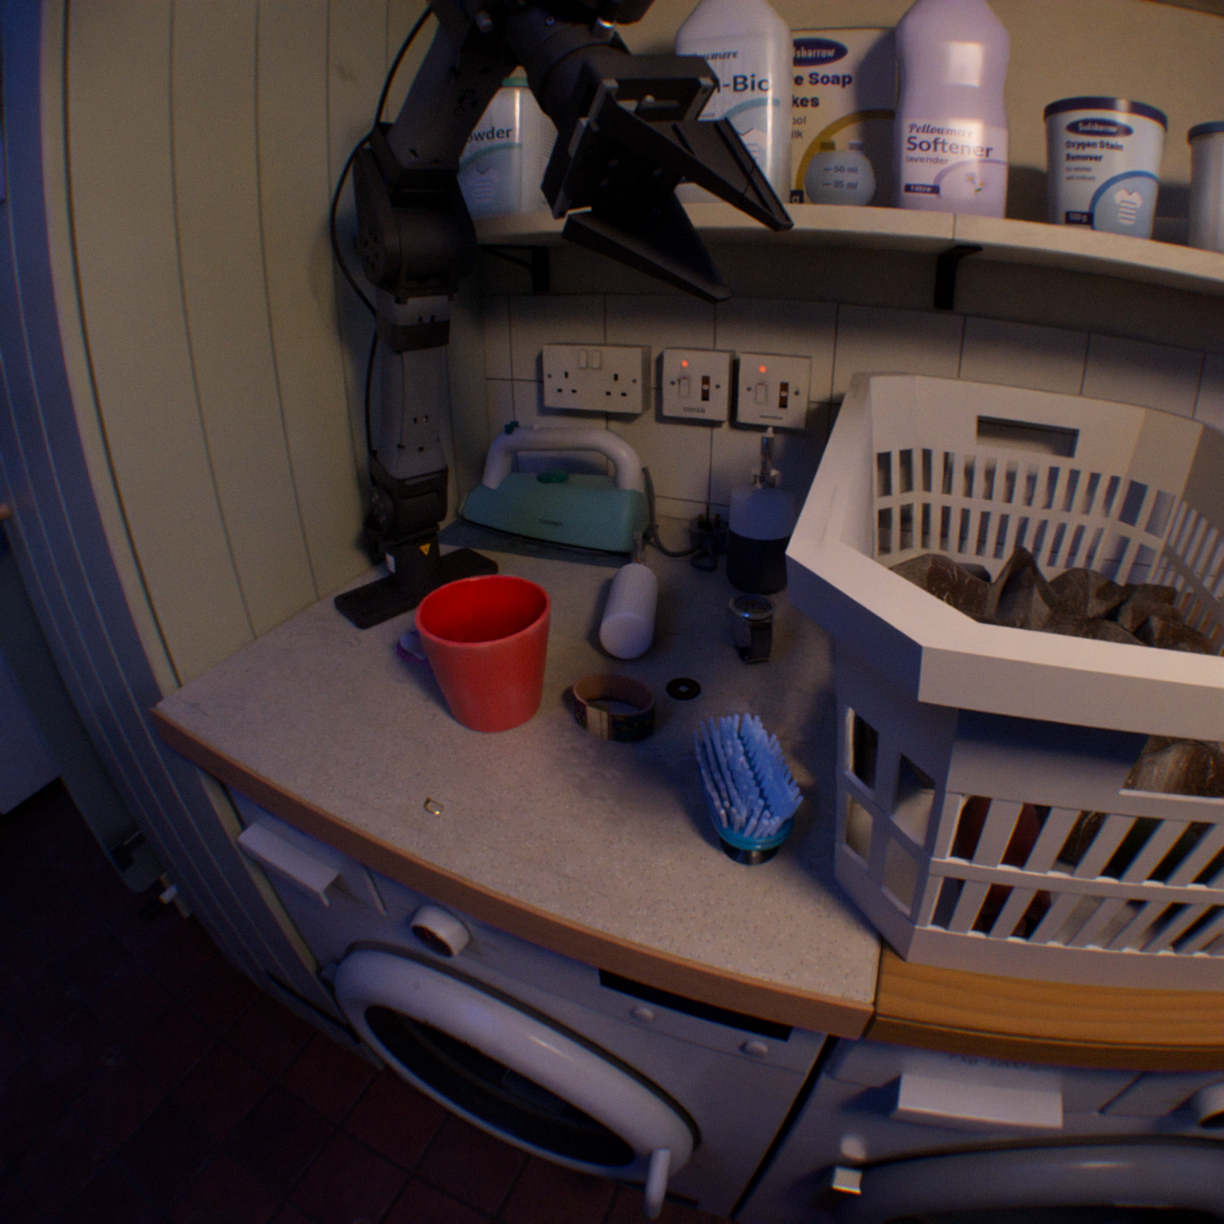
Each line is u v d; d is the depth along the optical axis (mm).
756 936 317
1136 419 585
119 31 325
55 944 897
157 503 469
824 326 740
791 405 756
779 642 608
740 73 487
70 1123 581
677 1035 388
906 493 685
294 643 585
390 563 660
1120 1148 285
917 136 464
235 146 467
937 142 459
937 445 673
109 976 876
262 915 648
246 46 440
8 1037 671
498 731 479
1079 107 398
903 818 390
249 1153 648
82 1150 549
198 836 626
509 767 446
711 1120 453
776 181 521
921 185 478
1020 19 527
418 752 455
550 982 416
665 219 346
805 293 740
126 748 626
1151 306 592
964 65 428
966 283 667
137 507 450
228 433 533
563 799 419
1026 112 568
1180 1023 219
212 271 481
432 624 487
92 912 1003
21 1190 447
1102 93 525
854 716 400
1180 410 610
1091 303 619
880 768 262
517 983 446
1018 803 211
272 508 598
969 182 464
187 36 382
